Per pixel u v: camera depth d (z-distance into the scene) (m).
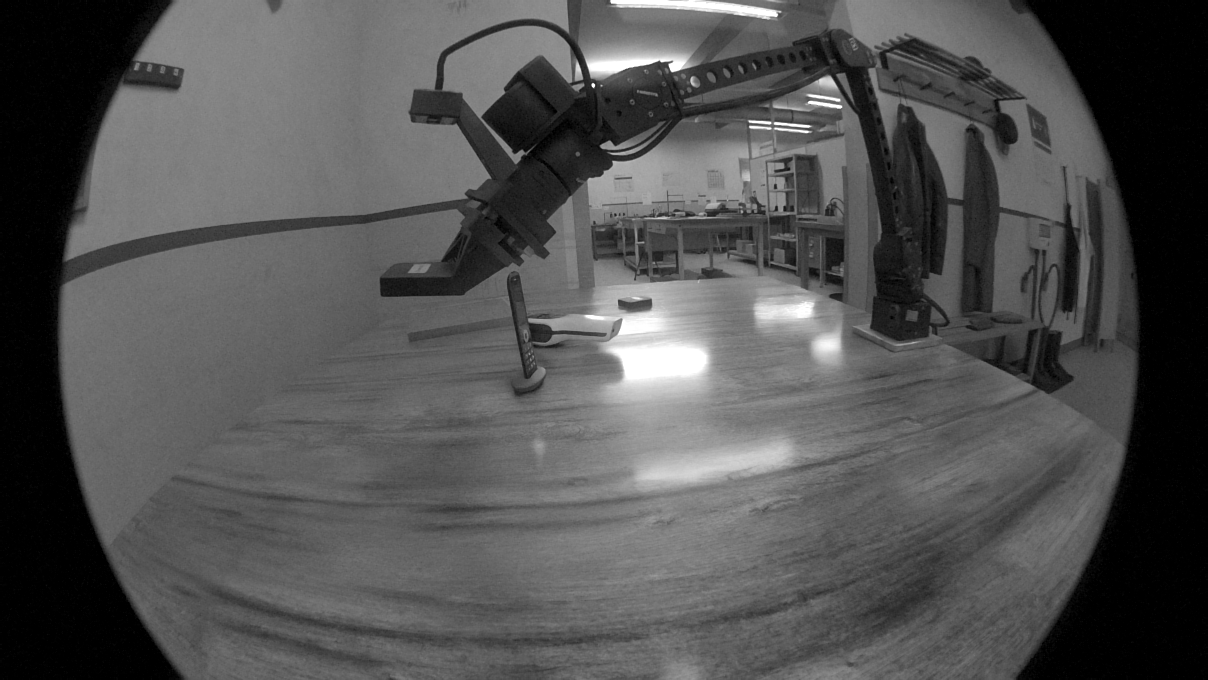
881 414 0.464
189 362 0.588
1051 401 0.375
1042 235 1.645
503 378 0.701
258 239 0.849
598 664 0.209
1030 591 0.143
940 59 1.297
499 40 1.370
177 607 0.165
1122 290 1.703
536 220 0.350
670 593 0.263
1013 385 0.455
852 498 0.328
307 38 0.920
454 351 0.869
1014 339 1.921
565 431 0.513
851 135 1.681
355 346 0.966
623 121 0.354
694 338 0.842
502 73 1.409
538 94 0.334
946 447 0.364
